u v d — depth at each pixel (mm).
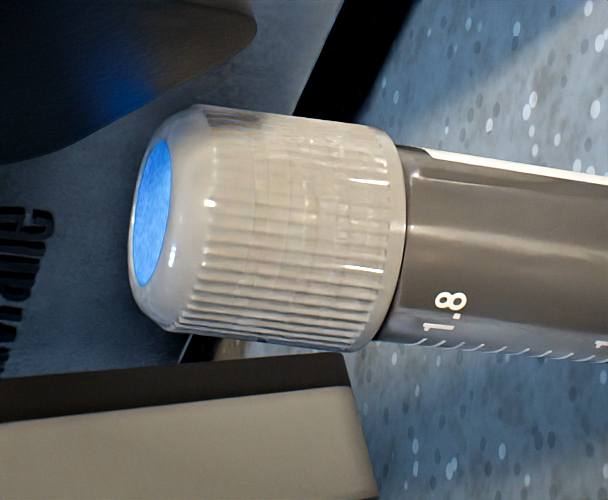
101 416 58
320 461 67
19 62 75
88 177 195
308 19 183
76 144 191
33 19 70
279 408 66
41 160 192
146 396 61
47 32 72
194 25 76
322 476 67
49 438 56
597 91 144
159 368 62
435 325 94
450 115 174
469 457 156
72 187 196
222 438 63
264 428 65
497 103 163
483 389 155
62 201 197
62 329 213
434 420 165
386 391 178
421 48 185
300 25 184
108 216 200
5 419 55
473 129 168
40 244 201
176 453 61
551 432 141
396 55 192
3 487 54
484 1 170
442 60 178
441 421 163
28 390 56
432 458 164
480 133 166
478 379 157
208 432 62
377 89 196
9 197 195
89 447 57
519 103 158
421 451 166
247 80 188
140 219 95
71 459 57
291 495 65
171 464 60
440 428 163
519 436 147
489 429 153
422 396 169
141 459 59
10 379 56
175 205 88
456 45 175
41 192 195
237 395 65
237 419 64
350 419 70
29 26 71
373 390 181
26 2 68
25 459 55
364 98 200
